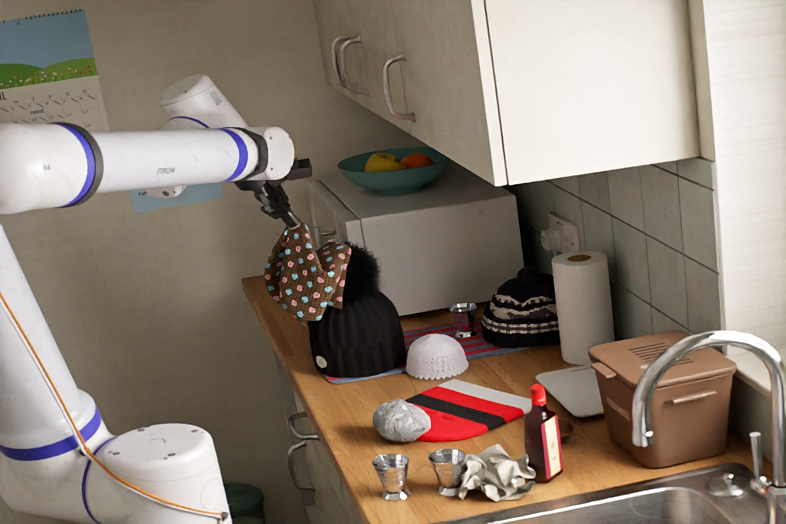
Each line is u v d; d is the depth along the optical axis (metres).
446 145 2.190
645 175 2.230
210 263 3.259
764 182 1.998
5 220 3.118
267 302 3.072
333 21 2.911
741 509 1.853
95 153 1.737
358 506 2.038
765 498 1.787
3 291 1.800
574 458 2.089
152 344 3.295
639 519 1.953
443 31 2.046
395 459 2.041
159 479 1.865
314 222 3.182
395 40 2.375
